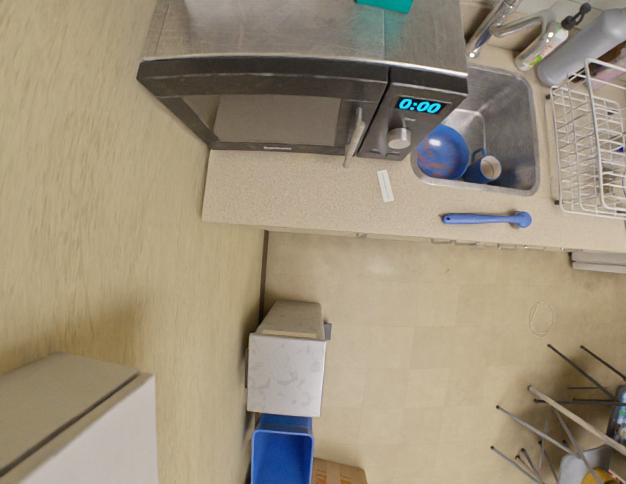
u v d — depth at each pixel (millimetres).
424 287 1405
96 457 136
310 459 873
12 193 168
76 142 226
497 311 1395
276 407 803
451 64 254
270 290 1405
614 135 484
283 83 271
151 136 353
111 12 235
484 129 706
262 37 256
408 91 264
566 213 516
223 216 515
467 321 1392
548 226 514
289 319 1040
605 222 514
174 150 424
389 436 1350
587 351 1321
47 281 205
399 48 255
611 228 514
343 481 1202
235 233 838
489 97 633
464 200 517
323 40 255
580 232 513
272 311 1142
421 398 1365
